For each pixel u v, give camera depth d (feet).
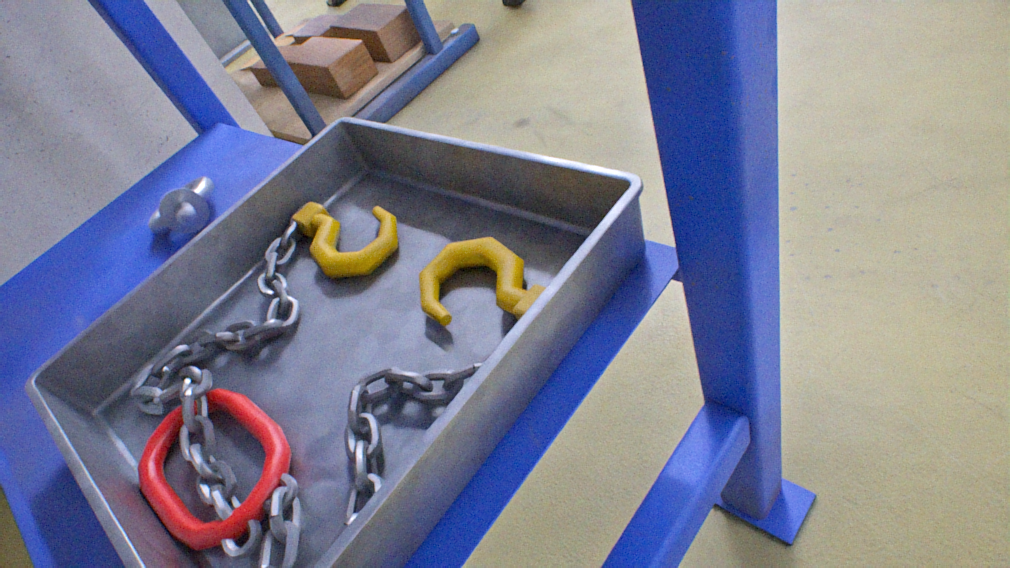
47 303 1.797
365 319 1.240
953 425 1.661
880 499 1.603
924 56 2.690
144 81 2.792
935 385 1.747
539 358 0.943
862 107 2.609
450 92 4.050
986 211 2.067
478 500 0.895
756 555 1.614
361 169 1.642
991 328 1.800
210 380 1.171
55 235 2.724
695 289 1.046
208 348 1.310
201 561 0.976
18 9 2.405
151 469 1.102
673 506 1.185
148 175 2.201
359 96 4.021
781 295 2.123
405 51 4.235
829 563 1.546
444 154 1.336
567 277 0.907
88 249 1.952
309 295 1.361
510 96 3.733
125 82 2.739
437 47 4.202
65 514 1.175
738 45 0.680
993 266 1.927
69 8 2.517
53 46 2.517
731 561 1.625
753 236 0.903
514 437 0.946
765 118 0.799
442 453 0.834
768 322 1.098
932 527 1.523
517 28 4.363
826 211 2.301
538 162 1.133
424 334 1.152
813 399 1.840
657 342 2.169
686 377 2.036
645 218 2.612
